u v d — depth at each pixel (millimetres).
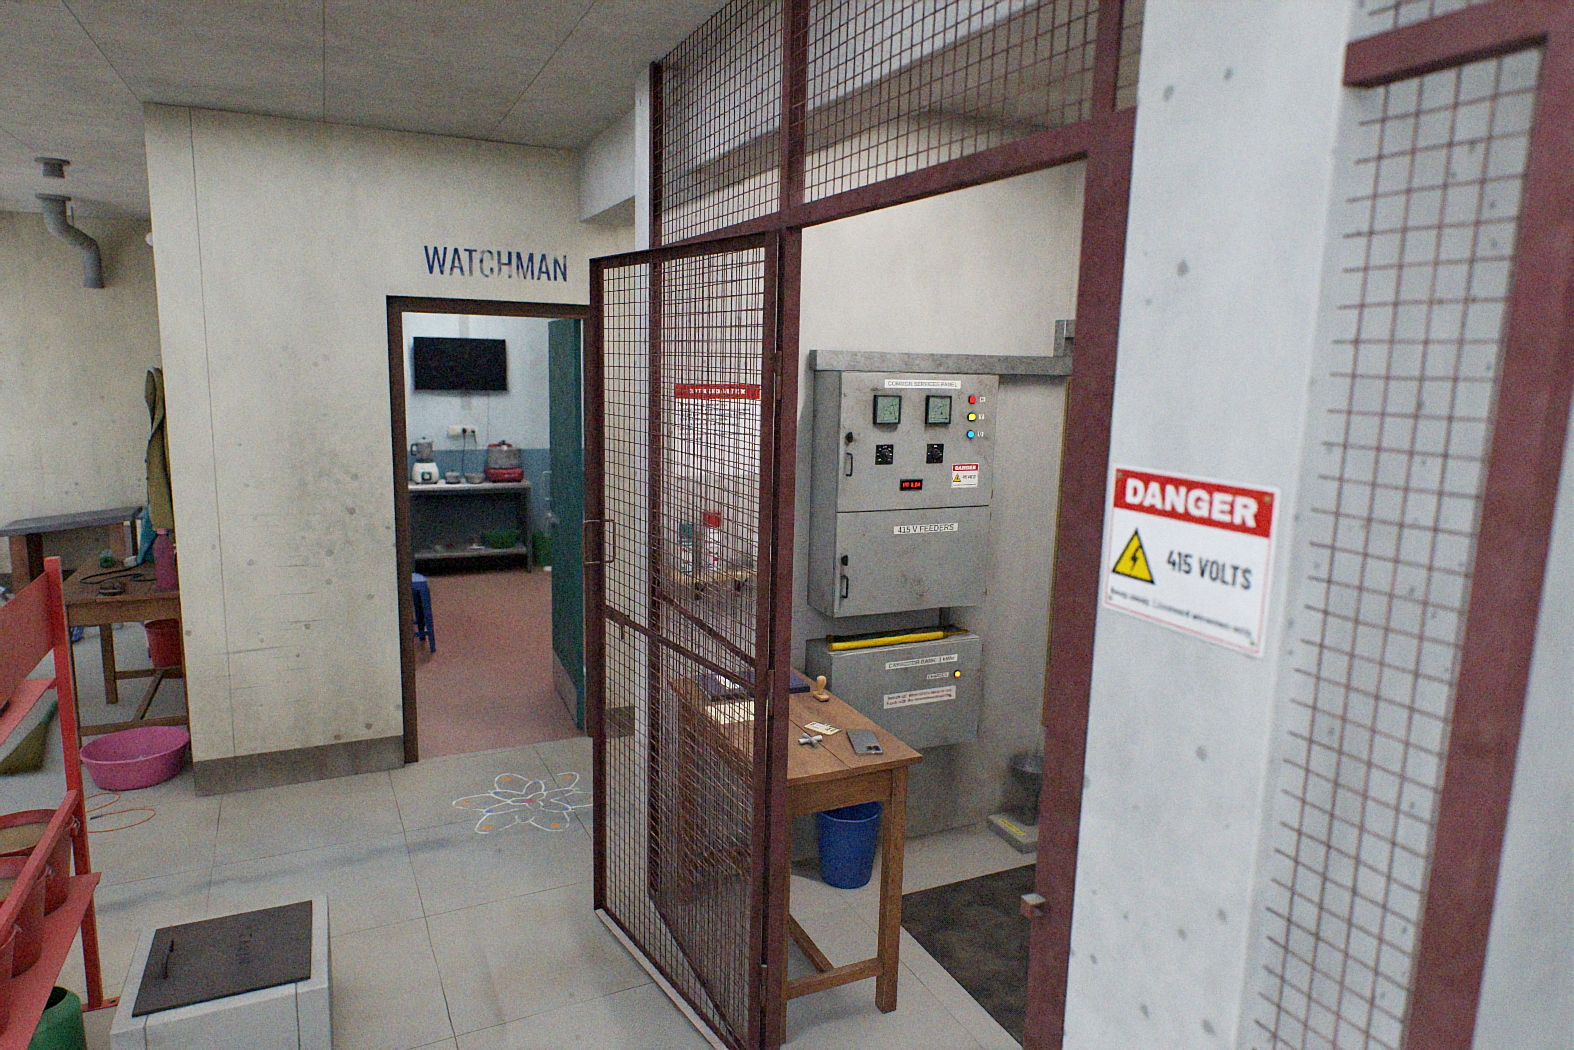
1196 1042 1197
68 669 2581
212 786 4041
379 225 3973
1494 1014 1388
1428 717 1207
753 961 2421
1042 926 1455
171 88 3388
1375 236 1030
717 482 3267
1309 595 1077
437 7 2514
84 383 7131
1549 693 1315
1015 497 3801
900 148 3356
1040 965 1464
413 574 6124
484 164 4103
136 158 4705
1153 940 1253
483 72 3091
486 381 8244
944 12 1760
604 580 3038
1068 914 1401
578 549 4701
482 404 8326
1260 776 1096
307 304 3909
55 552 7219
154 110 3601
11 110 3780
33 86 3411
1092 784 1343
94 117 3862
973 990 2910
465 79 3177
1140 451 1235
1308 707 1066
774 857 2391
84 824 2658
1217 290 1118
